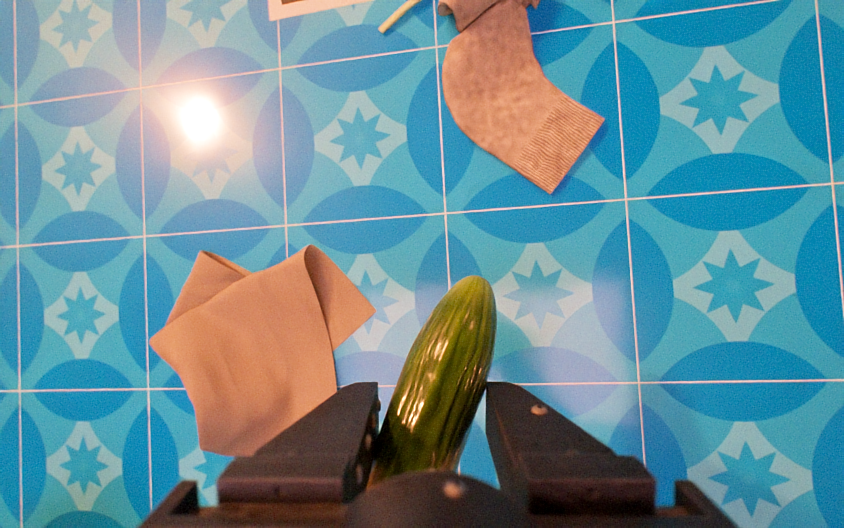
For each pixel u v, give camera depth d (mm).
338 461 124
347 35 374
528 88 340
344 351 365
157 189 399
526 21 343
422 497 93
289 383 369
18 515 412
